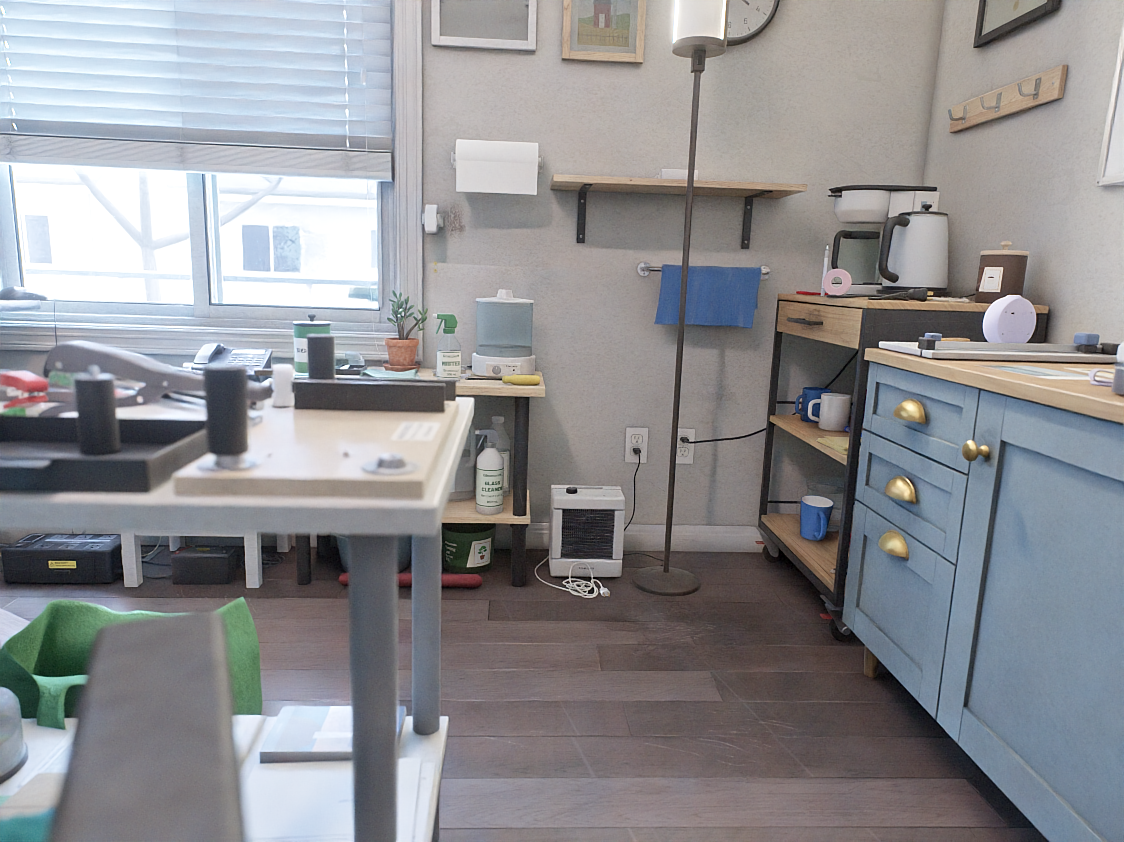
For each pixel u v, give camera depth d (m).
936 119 2.331
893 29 2.312
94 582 2.159
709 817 1.312
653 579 2.269
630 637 1.949
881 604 1.650
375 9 2.234
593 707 1.630
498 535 2.532
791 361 2.485
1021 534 1.206
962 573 1.345
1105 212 1.658
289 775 1.025
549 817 1.299
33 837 0.478
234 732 0.364
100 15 2.208
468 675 1.741
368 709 0.678
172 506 0.595
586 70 2.289
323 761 1.062
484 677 1.735
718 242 2.402
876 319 1.786
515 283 2.394
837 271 2.069
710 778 1.414
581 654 1.854
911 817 1.332
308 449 0.705
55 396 0.970
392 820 0.710
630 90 2.305
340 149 2.286
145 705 0.376
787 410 2.515
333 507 0.601
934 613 1.430
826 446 1.996
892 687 1.755
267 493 0.612
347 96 2.281
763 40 2.298
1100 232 1.670
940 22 2.315
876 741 1.547
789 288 2.440
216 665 0.416
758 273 2.348
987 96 2.055
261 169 2.284
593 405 2.479
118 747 0.343
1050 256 1.822
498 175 2.213
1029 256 1.895
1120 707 1.009
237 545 2.494
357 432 0.785
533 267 2.388
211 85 2.252
